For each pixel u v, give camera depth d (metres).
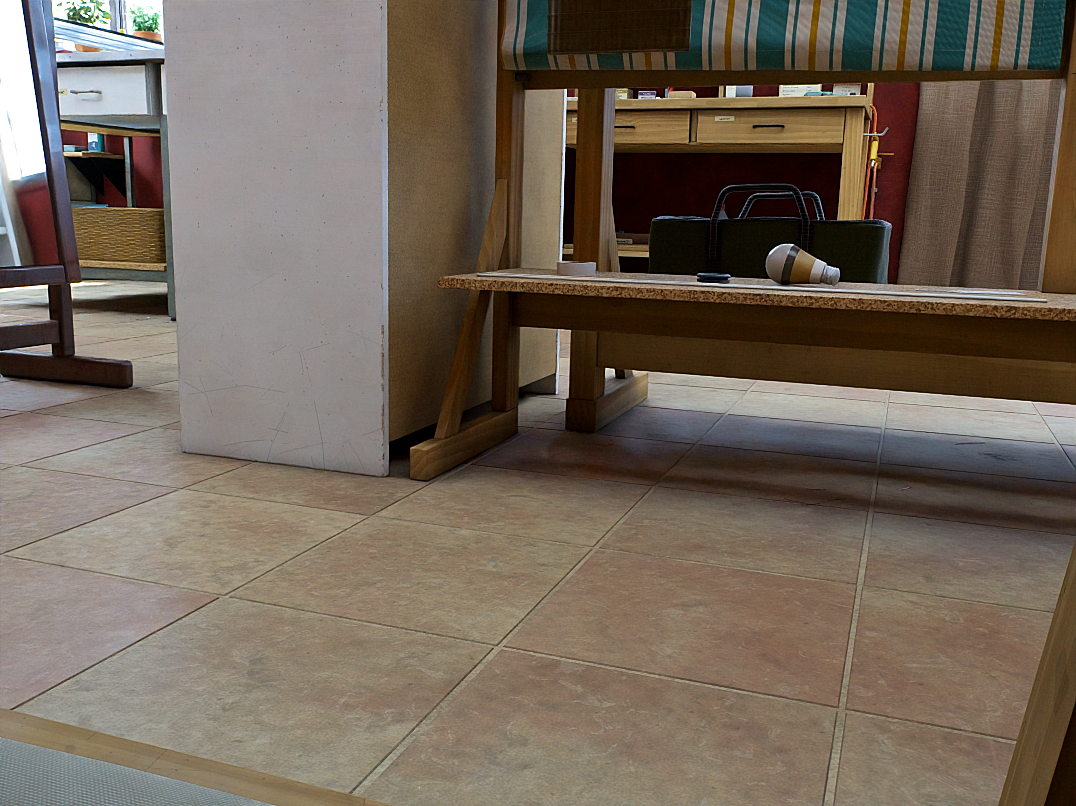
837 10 1.411
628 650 0.924
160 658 0.884
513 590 1.063
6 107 1.978
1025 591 1.098
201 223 1.534
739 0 1.453
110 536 1.204
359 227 1.441
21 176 2.009
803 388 2.386
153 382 2.249
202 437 1.602
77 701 0.805
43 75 2.053
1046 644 0.259
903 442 1.827
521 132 1.706
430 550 1.182
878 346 1.540
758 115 3.593
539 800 0.684
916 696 0.849
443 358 1.662
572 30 0.342
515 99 1.668
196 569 1.102
